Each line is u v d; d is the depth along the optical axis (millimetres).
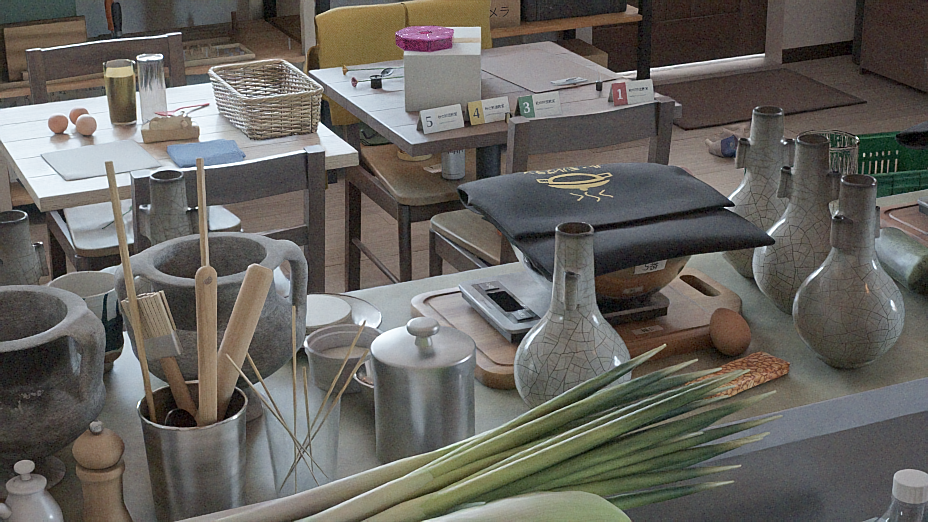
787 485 1813
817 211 1932
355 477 1365
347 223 4472
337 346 1858
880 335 1794
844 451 1832
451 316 1939
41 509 1470
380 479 1367
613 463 1420
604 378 1462
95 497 1489
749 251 2041
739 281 2080
